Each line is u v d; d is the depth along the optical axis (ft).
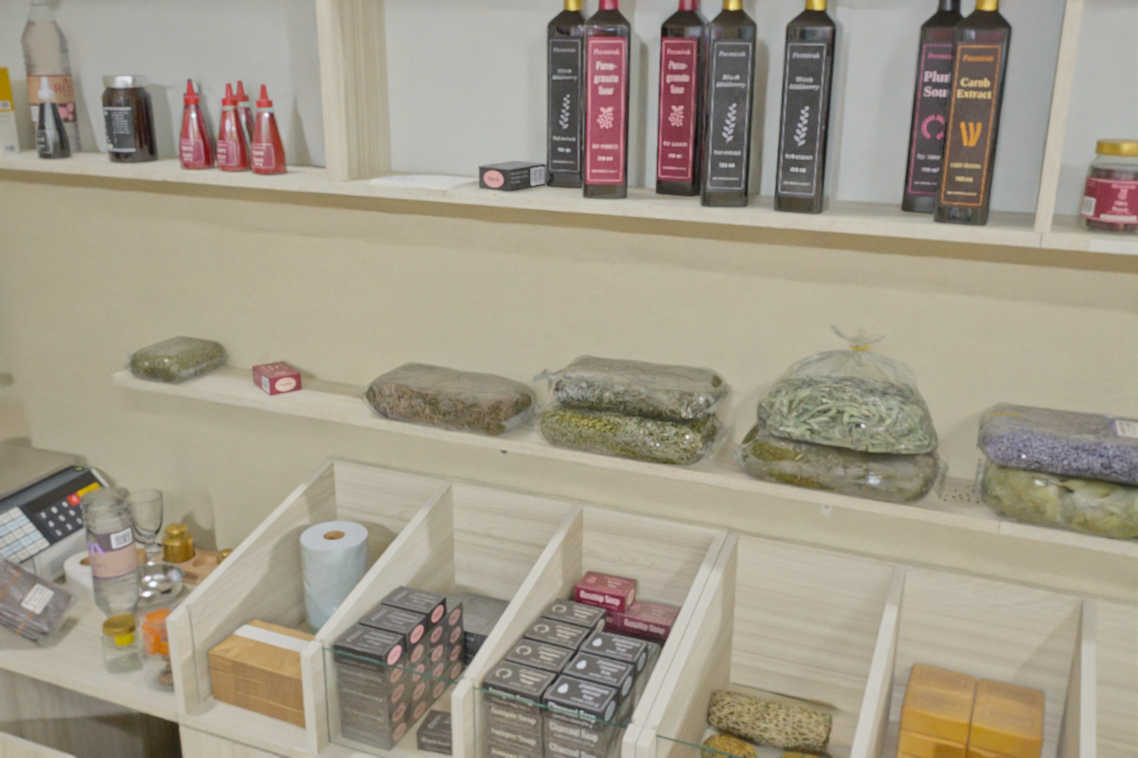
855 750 4.484
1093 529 4.599
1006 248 4.881
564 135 5.285
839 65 4.587
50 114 6.274
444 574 6.431
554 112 5.269
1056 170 4.214
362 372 6.490
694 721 5.325
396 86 5.823
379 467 6.562
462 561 6.511
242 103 6.244
